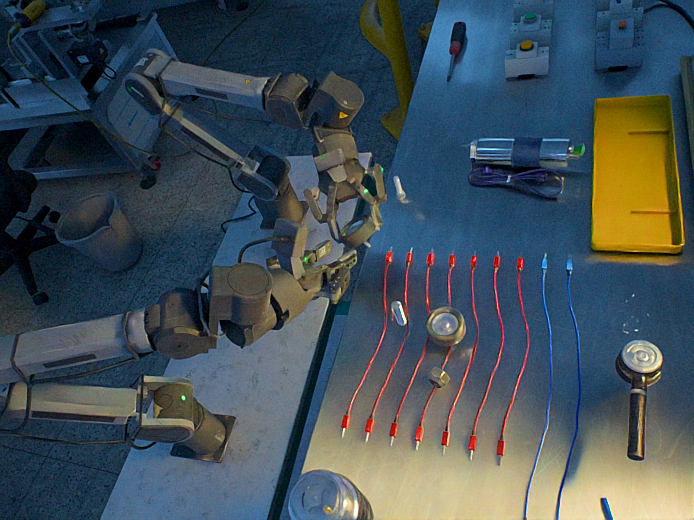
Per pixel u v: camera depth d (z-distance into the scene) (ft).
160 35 9.401
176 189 8.872
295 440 3.027
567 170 3.298
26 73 7.923
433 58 4.338
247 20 11.712
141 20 9.023
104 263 7.714
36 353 2.129
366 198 2.896
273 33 11.067
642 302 2.681
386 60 9.426
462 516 2.335
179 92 3.153
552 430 2.442
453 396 2.658
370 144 8.234
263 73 10.262
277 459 2.896
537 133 3.547
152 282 7.744
